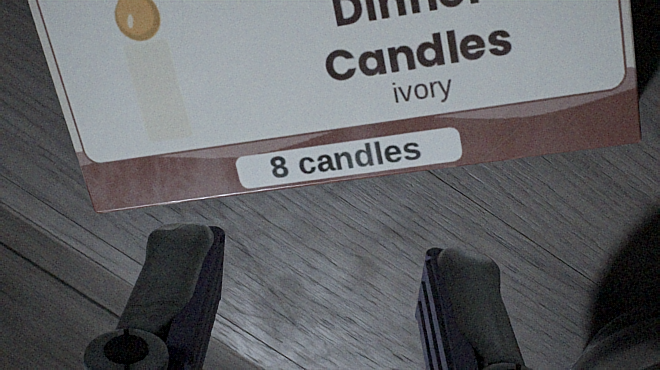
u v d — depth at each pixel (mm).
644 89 302
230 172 308
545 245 329
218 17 288
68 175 348
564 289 334
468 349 139
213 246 158
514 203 324
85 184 349
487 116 287
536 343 344
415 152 295
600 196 318
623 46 272
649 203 317
